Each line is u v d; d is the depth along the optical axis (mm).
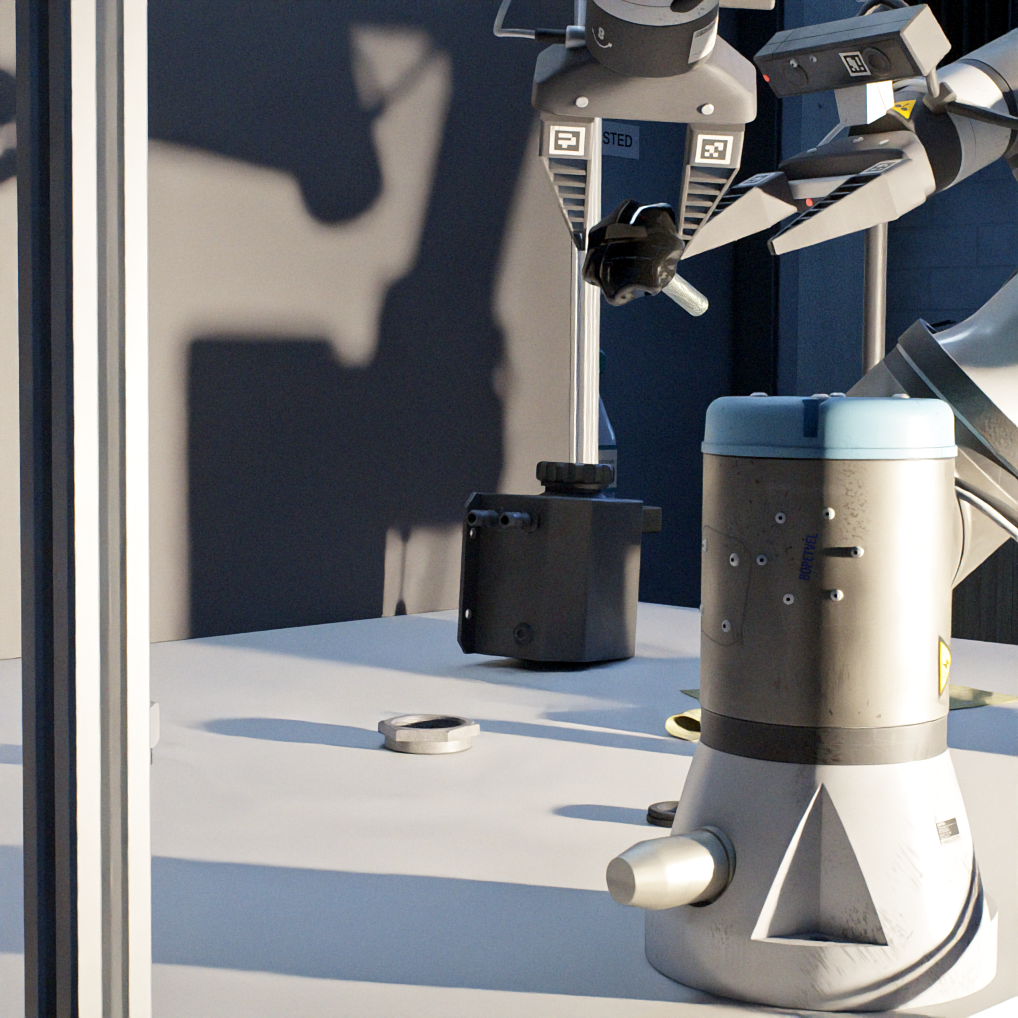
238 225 1573
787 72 1129
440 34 1719
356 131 1656
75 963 404
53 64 394
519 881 829
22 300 406
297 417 1628
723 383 4439
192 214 1541
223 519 1579
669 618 1718
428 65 1711
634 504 1460
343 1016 654
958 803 699
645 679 1376
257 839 899
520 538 1411
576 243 1027
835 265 4560
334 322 1650
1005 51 1147
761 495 679
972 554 797
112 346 405
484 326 1777
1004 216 9188
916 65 1052
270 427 1608
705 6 896
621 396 4174
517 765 1072
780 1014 660
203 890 810
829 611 672
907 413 674
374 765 1069
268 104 1588
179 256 1534
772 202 1133
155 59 1508
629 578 1460
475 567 1426
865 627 673
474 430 1775
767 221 1132
